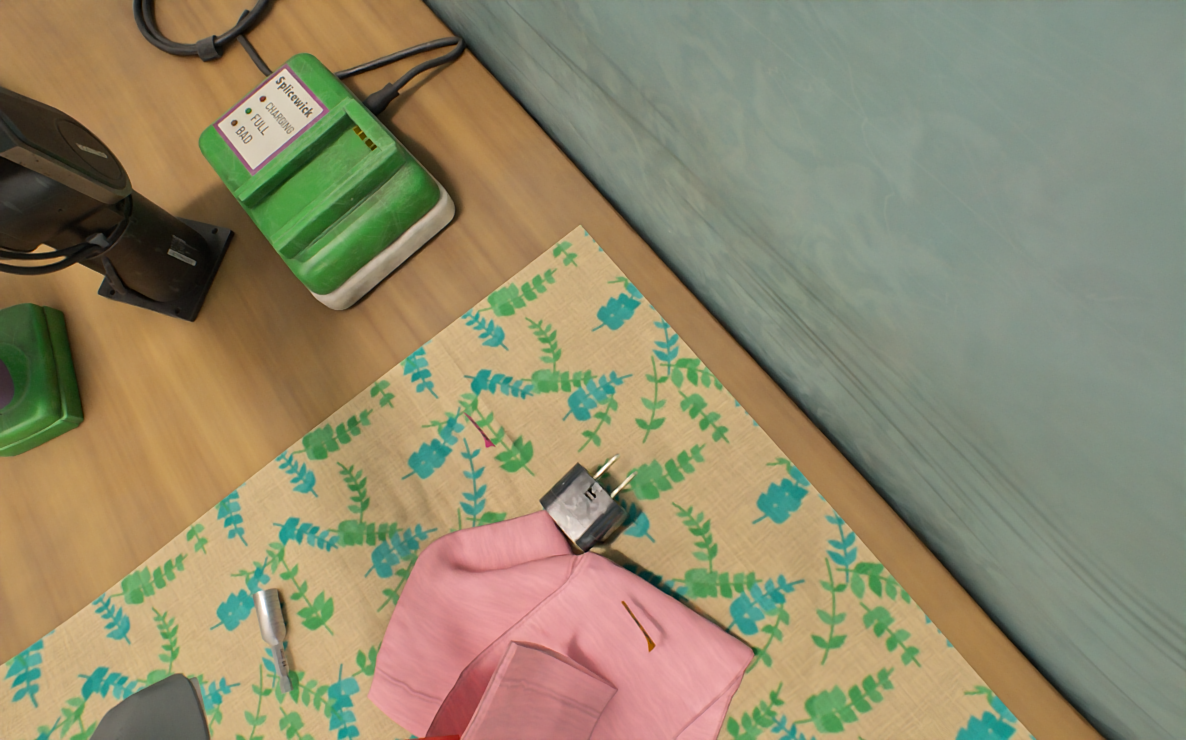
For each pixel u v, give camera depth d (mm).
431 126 523
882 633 374
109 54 606
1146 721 304
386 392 464
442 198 473
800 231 266
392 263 480
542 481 429
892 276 230
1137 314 149
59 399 486
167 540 460
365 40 560
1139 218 133
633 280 460
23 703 442
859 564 386
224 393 486
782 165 243
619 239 470
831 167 217
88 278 537
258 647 428
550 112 474
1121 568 227
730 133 261
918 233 201
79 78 602
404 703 390
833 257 257
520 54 440
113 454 487
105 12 620
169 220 479
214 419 481
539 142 504
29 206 390
